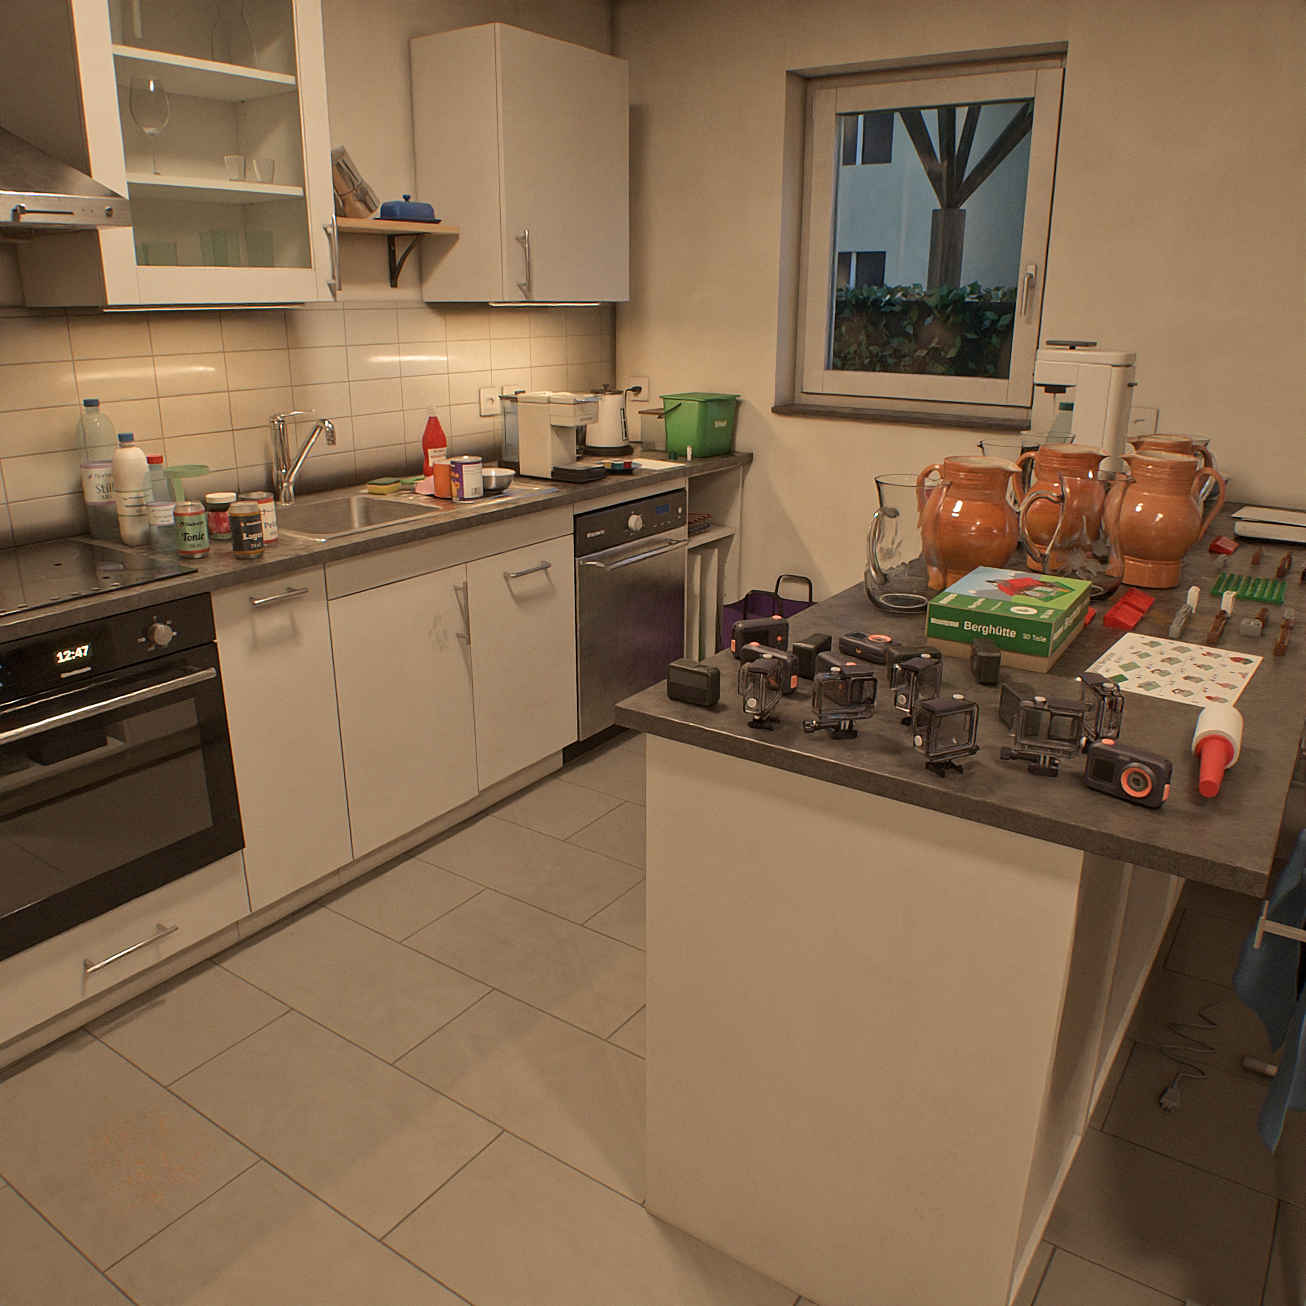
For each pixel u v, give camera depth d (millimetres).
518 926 2525
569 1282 1592
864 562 3681
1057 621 1559
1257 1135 1869
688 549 3917
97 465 2352
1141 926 1967
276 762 2361
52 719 1836
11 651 1810
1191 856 1053
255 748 2307
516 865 2798
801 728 1362
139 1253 1620
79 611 1880
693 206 3685
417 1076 2028
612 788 3244
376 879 2723
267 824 2372
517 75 2874
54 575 2071
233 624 2202
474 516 2686
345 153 2704
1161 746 1310
